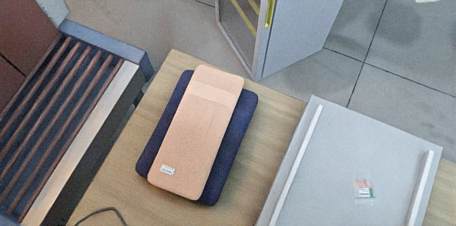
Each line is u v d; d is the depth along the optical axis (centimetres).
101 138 98.0
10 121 97.3
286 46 170.5
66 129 105.1
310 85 190.5
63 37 109.8
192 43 204.3
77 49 105.2
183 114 86.2
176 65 100.6
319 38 181.4
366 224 75.9
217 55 200.5
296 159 79.7
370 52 195.8
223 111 86.0
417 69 190.5
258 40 155.4
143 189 88.2
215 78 89.5
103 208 86.4
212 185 82.2
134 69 100.7
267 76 194.0
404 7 205.4
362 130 83.5
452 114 180.3
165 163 82.1
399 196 77.6
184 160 82.1
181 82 92.6
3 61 91.0
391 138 82.4
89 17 215.0
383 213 76.5
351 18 204.5
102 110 96.6
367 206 77.3
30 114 97.8
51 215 89.8
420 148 81.2
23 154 103.0
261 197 85.9
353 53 196.2
